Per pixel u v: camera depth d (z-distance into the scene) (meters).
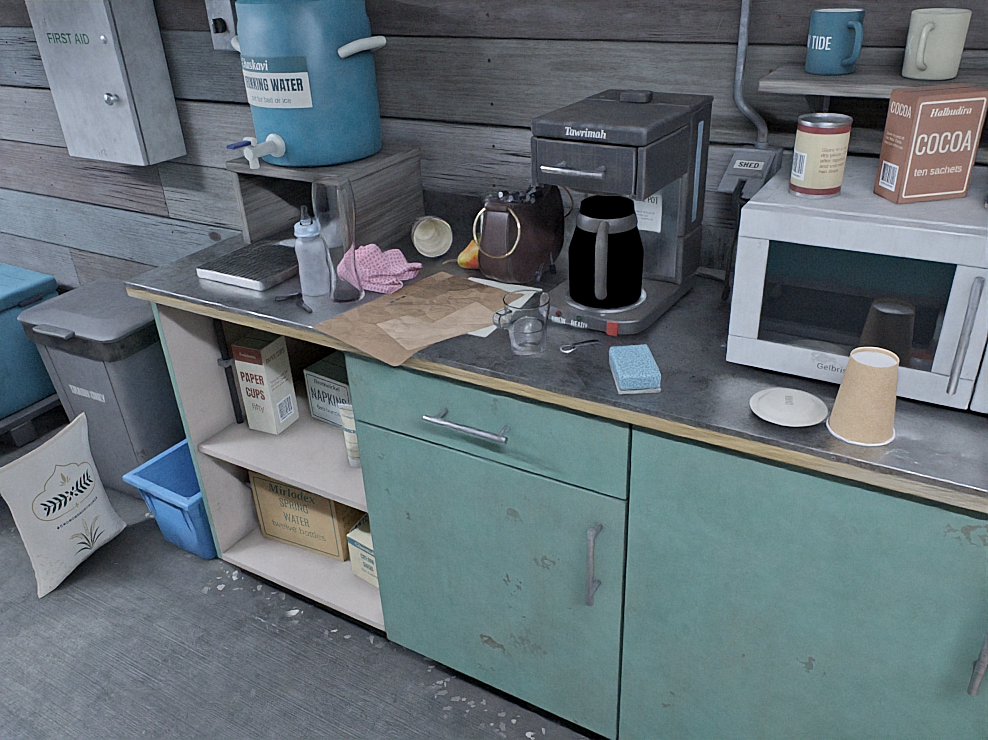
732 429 1.162
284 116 1.722
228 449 1.991
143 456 2.445
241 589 2.201
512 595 1.602
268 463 1.931
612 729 1.624
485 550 1.584
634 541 1.378
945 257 1.080
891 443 1.113
